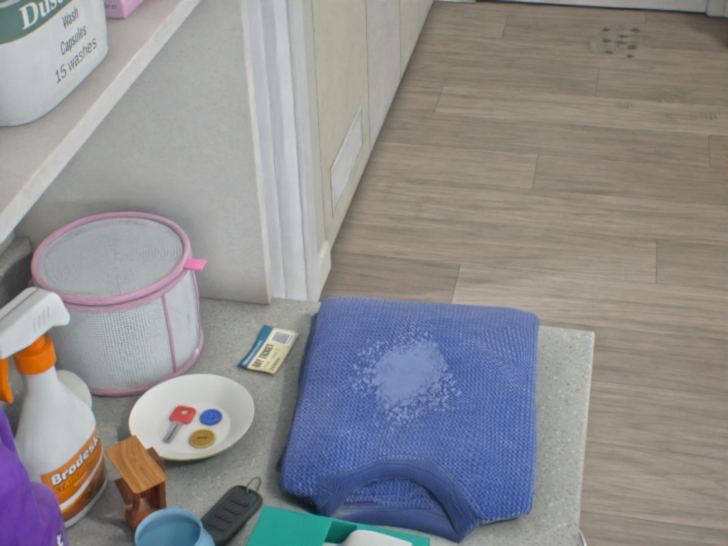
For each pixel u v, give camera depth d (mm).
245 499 1045
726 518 2209
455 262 2916
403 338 1154
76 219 1277
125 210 1256
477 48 3928
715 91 3628
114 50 941
